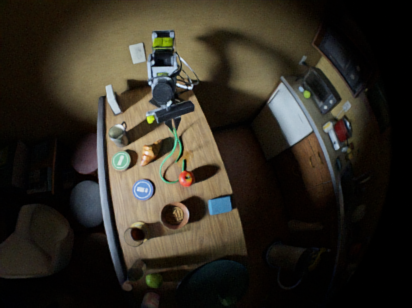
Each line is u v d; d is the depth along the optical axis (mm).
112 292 962
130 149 675
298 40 527
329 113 719
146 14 446
